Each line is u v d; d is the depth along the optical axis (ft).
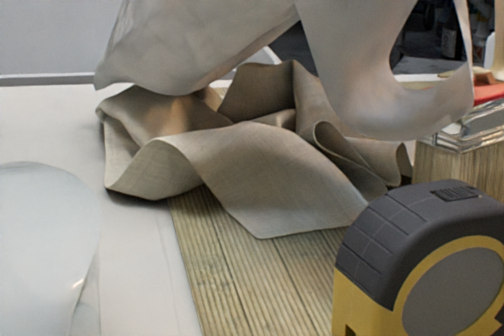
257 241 1.603
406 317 1.206
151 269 1.516
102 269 1.514
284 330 1.323
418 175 1.654
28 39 5.042
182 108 2.030
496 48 1.663
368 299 1.198
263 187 1.723
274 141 1.710
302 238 1.616
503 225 1.224
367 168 1.774
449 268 1.211
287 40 16.314
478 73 1.630
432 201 1.230
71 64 5.108
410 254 1.177
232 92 2.130
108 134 2.000
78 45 5.091
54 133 2.166
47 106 2.369
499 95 1.602
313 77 2.190
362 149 1.811
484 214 1.207
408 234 1.185
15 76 3.142
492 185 1.651
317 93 1.965
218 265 1.514
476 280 1.235
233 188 1.723
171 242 1.614
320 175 1.711
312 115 1.946
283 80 2.038
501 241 1.230
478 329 1.257
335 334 1.292
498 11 1.636
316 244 1.594
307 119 1.943
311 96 1.957
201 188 1.831
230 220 1.686
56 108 2.353
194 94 2.265
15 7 4.993
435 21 18.027
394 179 1.787
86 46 5.099
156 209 1.750
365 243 1.227
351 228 1.263
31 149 2.059
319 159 1.727
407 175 1.856
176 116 1.963
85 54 5.108
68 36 5.071
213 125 2.078
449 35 12.430
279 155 1.706
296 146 1.724
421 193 1.256
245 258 1.540
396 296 1.187
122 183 1.751
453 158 1.588
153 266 1.526
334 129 1.776
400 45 13.371
